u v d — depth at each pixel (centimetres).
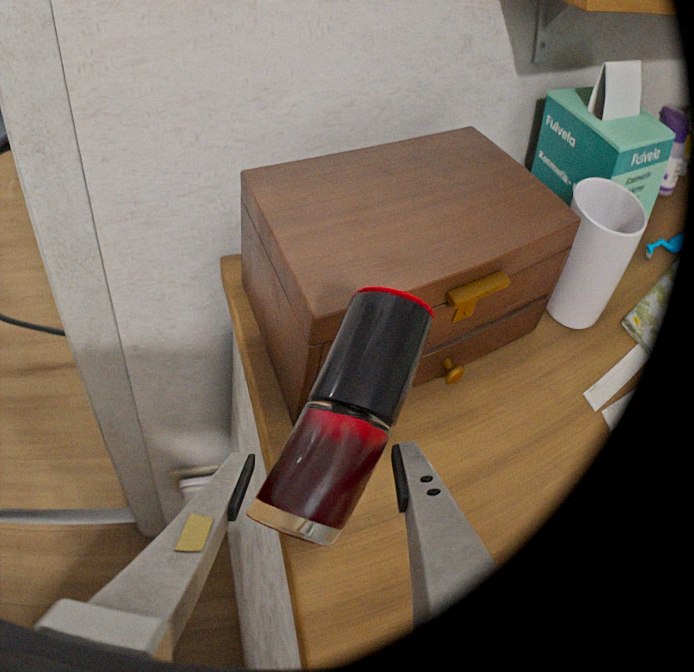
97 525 82.2
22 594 67.0
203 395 54.1
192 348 50.0
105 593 6.8
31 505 87.5
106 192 41.1
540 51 35.4
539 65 36.5
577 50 35.6
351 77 37.1
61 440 103.4
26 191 42.6
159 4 34.5
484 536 15.3
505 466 18.7
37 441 103.5
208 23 35.2
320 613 15.0
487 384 24.6
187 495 59.8
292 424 26.7
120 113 38.1
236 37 35.7
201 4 34.6
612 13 33.5
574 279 24.5
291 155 40.0
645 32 34.1
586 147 29.6
